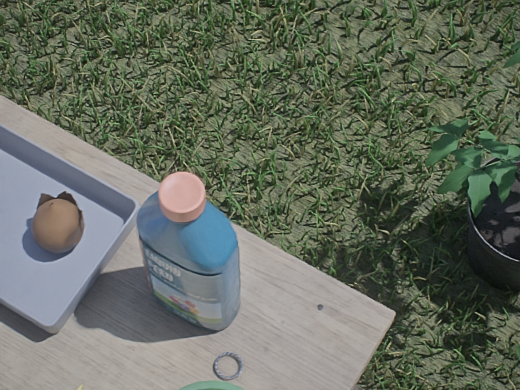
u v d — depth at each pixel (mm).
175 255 865
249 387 963
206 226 846
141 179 1057
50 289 1001
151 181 1056
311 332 986
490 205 1776
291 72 2039
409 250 1892
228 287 912
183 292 923
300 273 1012
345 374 968
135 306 998
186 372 969
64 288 1001
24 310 990
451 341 1801
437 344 1811
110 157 1068
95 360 974
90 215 1035
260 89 2007
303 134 1990
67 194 998
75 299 973
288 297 1001
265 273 1012
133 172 1060
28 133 1080
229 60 2037
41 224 981
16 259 1014
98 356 976
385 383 1772
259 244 1025
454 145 1742
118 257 1020
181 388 885
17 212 1036
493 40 2098
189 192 824
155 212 853
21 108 1093
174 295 942
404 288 1850
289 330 987
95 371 970
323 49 2037
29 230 1028
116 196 1020
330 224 1888
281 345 980
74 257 1015
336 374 968
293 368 971
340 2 2136
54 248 991
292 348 979
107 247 986
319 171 1942
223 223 861
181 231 842
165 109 2022
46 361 974
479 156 1588
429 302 1837
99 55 2080
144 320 991
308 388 962
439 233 1903
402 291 1857
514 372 1783
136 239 1028
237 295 954
